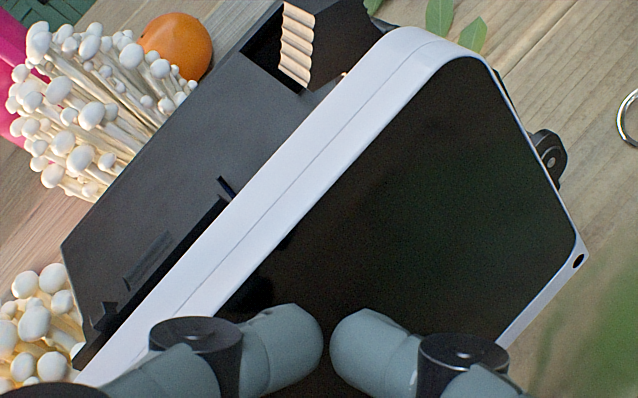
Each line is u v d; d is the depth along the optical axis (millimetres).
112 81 299
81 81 291
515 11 290
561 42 264
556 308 208
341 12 142
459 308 179
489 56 285
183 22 408
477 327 191
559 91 252
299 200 129
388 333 109
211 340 97
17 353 269
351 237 139
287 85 219
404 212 144
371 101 131
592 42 254
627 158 219
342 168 126
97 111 271
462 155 145
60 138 282
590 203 219
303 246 132
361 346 110
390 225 144
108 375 137
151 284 146
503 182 159
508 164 156
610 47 248
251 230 133
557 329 204
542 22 277
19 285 270
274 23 202
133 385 79
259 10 438
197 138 186
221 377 95
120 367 135
